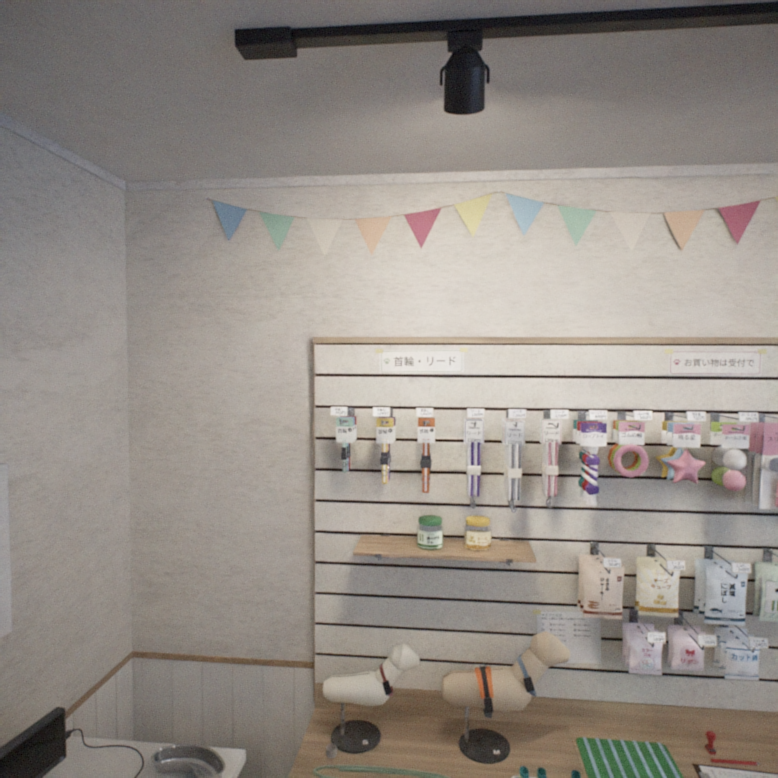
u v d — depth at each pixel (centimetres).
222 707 192.6
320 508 183.8
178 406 189.4
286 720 190.5
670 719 175.4
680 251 170.9
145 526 192.6
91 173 169.6
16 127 139.5
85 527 169.4
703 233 170.0
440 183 177.2
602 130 143.7
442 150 157.9
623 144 152.8
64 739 137.5
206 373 187.8
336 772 158.0
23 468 144.6
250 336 185.7
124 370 188.8
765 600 162.7
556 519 176.3
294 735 190.7
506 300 176.8
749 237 168.7
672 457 162.7
